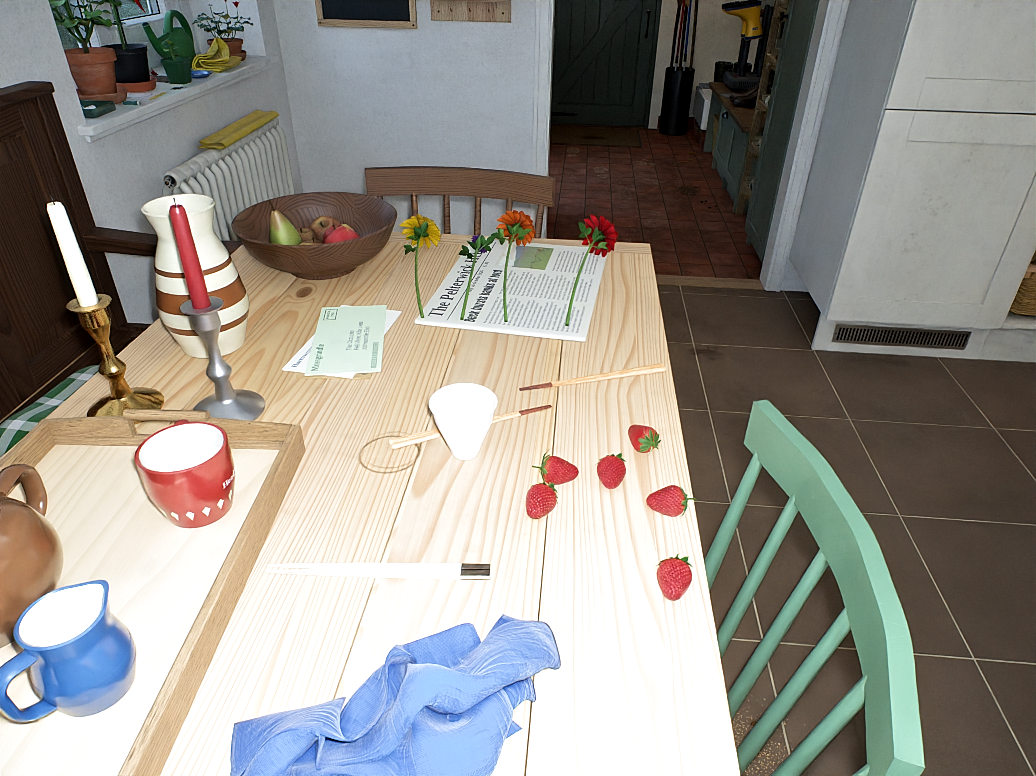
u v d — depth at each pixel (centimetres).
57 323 157.9
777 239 296.2
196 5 253.8
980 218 229.4
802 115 270.5
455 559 74.1
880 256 239.1
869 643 57.1
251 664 63.2
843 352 264.3
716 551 87.4
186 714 58.8
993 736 137.9
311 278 131.6
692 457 209.8
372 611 68.3
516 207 299.6
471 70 271.6
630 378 104.8
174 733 56.8
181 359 107.3
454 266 137.3
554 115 563.2
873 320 251.3
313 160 296.1
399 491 83.0
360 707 57.2
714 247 350.8
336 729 53.6
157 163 198.6
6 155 141.4
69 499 79.6
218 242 102.1
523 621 64.1
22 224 146.1
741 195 386.0
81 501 79.3
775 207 300.1
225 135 221.0
